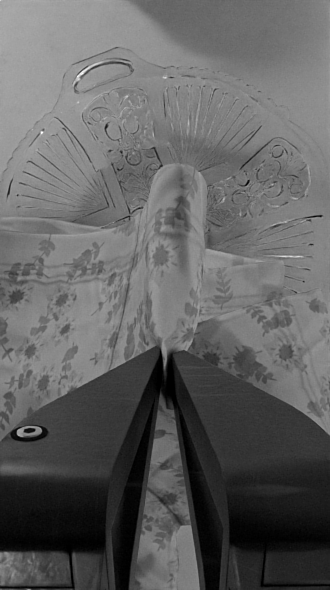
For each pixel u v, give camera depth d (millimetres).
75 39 285
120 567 95
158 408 146
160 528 201
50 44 285
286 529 67
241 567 65
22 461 71
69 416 88
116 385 106
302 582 63
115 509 75
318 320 218
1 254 231
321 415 210
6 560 66
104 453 75
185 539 220
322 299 219
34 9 292
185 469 116
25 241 233
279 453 73
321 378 218
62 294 220
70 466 71
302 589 62
